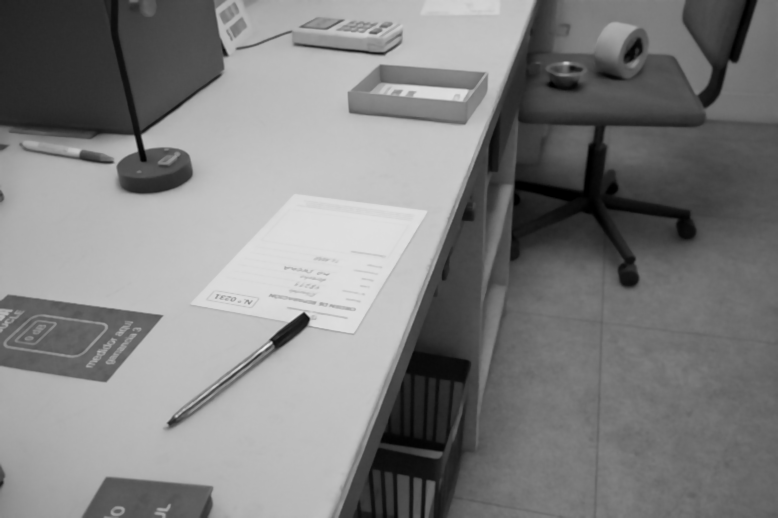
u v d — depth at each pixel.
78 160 0.896
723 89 2.806
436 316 1.331
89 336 0.601
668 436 1.503
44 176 0.860
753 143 2.675
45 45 0.918
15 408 0.534
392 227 0.733
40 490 0.470
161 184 0.813
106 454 0.493
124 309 0.632
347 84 1.095
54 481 0.476
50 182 0.847
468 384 1.314
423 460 1.137
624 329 1.799
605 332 1.791
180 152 0.856
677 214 2.109
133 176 0.807
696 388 1.618
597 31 2.809
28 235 0.745
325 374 0.553
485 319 1.700
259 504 0.455
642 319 1.830
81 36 0.899
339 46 1.231
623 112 1.762
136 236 0.736
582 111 1.775
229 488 0.466
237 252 0.705
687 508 1.355
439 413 1.452
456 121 0.954
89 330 0.608
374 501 1.232
